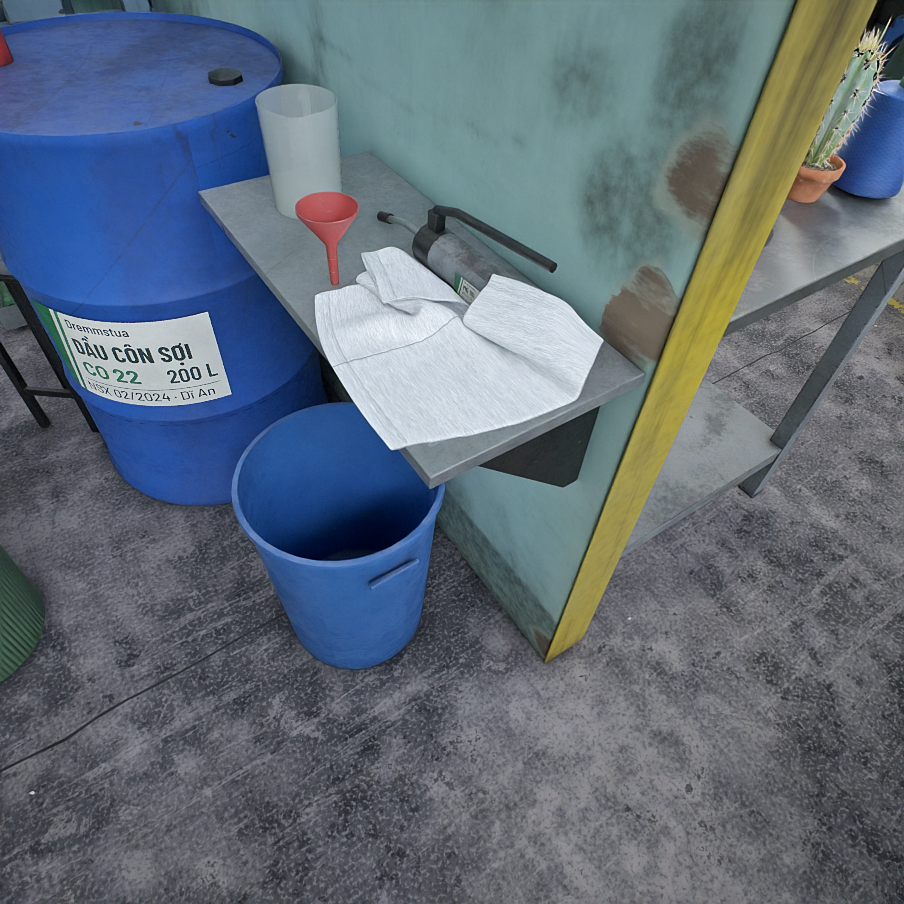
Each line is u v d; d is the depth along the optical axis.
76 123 0.953
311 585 1.012
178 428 1.361
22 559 1.439
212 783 1.157
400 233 0.918
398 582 1.075
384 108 0.997
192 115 0.990
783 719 1.280
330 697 1.268
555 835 1.127
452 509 1.434
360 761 1.192
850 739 1.260
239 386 1.339
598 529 0.962
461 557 1.495
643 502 1.000
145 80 1.074
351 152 1.152
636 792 1.179
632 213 0.666
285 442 1.162
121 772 1.162
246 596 1.404
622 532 1.040
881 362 2.048
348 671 1.304
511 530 1.219
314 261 0.861
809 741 1.254
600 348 0.767
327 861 1.086
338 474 1.290
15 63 1.097
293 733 1.220
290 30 1.163
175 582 1.419
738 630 1.404
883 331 2.158
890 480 1.716
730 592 1.467
